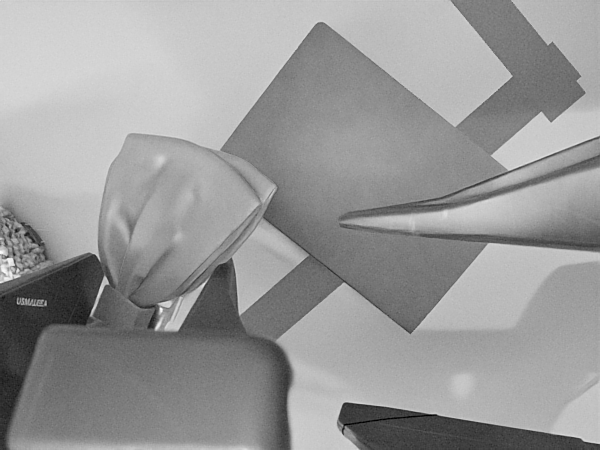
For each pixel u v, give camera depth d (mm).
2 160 377
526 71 350
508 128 355
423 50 352
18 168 377
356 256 354
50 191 378
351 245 353
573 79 348
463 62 352
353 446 386
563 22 345
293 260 373
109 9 361
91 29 363
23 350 112
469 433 124
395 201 348
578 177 69
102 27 363
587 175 68
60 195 378
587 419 374
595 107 350
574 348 369
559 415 375
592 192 67
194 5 358
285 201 352
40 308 118
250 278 376
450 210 91
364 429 124
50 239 382
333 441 387
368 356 378
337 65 341
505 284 367
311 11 354
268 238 373
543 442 120
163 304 382
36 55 368
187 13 359
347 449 387
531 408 375
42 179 377
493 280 367
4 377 105
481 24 348
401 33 352
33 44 367
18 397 111
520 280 366
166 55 362
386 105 342
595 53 346
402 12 351
